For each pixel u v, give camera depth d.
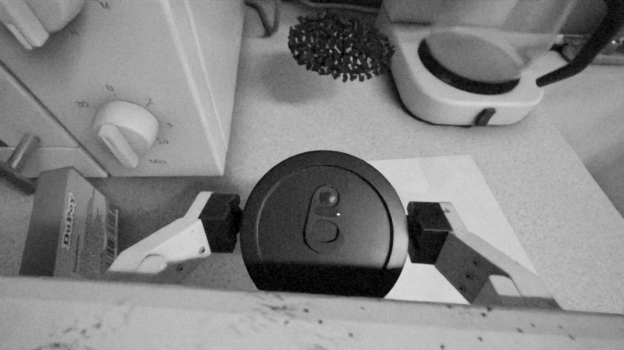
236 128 0.340
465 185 0.318
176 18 0.155
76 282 0.064
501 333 0.053
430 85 0.343
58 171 0.203
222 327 0.054
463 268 0.086
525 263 0.272
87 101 0.192
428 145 0.349
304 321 0.055
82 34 0.153
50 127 0.211
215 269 0.248
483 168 0.335
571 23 0.618
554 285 0.263
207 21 0.219
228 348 0.051
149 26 0.151
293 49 0.278
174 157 0.251
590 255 0.283
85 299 0.059
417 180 0.317
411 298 0.246
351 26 0.297
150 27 0.152
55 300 0.059
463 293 0.089
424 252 0.095
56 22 0.126
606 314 0.058
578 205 0.316
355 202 0.098
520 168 0.340
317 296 0.061
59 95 0.186
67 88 0.182
